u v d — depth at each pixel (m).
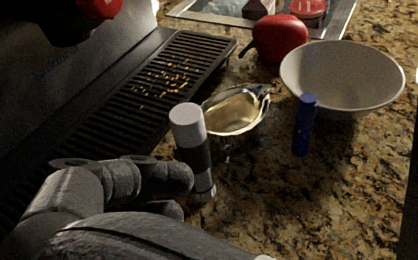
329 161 0.357
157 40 0.560
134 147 0.380
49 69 0.416
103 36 0.484
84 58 0.463
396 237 0.287
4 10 0.272
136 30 0.545
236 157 0.376
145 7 0.549
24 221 0.055
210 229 0.315
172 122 0.253
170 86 0.460
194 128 0.254
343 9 0.597
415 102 0.406
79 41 0.341
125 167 0.109
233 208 0.329
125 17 0.513
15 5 0.279
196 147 0.270
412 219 1.206
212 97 0.377
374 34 0.529
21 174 0.373
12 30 0.356
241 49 0.543
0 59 0.354
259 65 0.504
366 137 0.375
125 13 0.510
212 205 0.334
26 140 0.412
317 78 0.440
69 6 0.289
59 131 0.417
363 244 0.286
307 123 0.324
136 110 0.429
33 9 0.291
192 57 0.507
